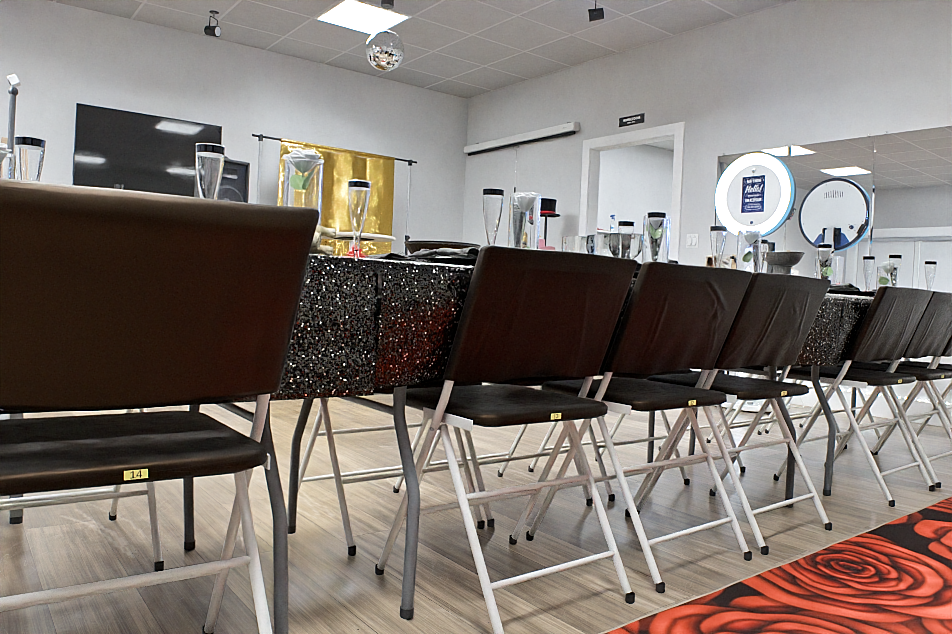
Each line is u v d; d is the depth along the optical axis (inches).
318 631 55.51
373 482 100.22
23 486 33.19
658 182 411.46
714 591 65.65
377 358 53.42
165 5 225.75
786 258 128.02
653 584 67.91
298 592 62.55
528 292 58.52
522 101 296.67
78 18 228.45
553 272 59.12
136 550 69.93
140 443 40.94
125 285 35.03
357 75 291.84
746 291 78.21
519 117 298.04
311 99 280.26
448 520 84.94
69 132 229.14
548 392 71.75
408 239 291.14
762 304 80.22
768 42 208.21
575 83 272.19
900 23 178.22
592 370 67.99
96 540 71.86
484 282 55.71
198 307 37.79
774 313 82.26
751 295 78.32
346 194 273.93
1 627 52.33
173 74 248.06
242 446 41.64
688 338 74.29
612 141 256.03
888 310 100.68
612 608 62.21
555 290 60.16
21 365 33.78
